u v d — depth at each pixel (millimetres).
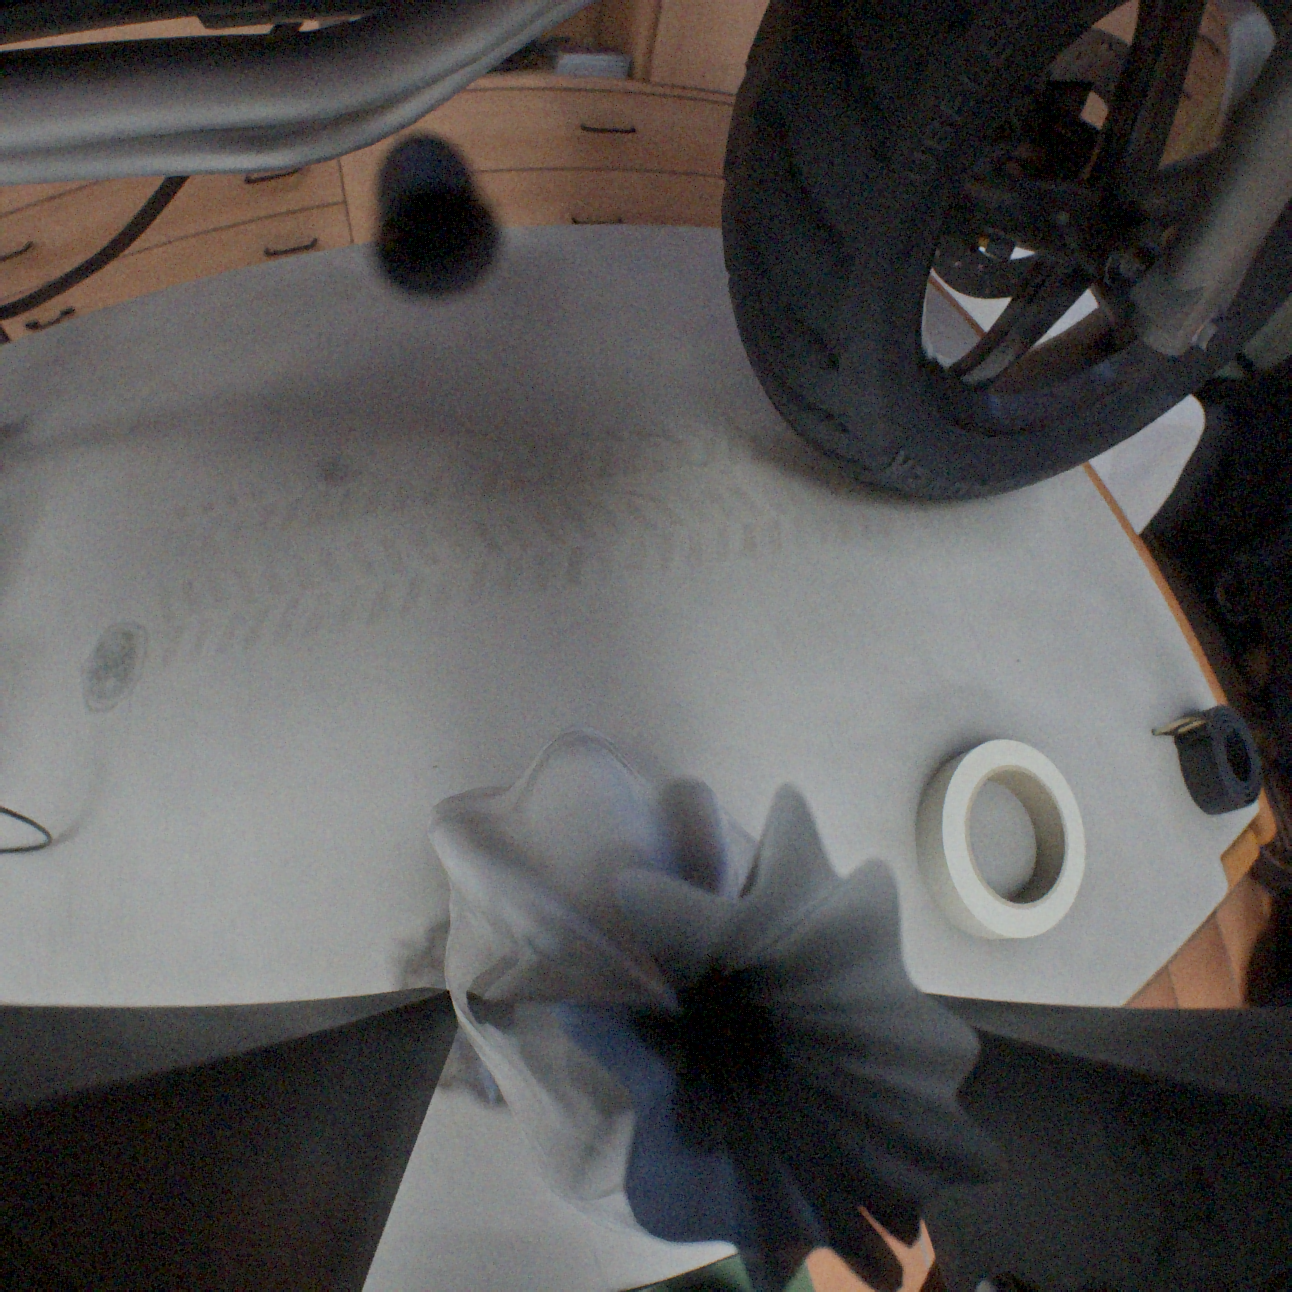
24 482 291
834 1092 52
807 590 347
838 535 372
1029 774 286
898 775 301
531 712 286
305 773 252
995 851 288
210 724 252
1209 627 1120
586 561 331
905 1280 641
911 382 265
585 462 366
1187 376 296
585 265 484
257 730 256
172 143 66
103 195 619
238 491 317
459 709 281
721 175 1036
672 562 340
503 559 323
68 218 614
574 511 346
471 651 296
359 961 219
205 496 311
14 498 284
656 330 447
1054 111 195
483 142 849
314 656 279
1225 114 167
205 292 410
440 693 283
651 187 1032
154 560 285
